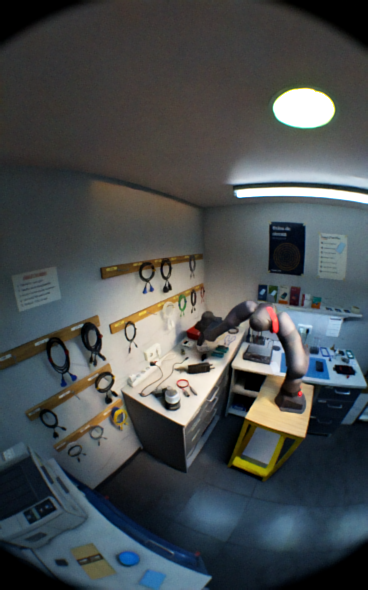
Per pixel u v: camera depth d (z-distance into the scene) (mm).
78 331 751
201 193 1252
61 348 690
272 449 950
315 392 1102
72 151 451
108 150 519
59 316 680
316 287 1359
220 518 552
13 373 471
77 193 660
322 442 966
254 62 121
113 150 527
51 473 357
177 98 279
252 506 603
